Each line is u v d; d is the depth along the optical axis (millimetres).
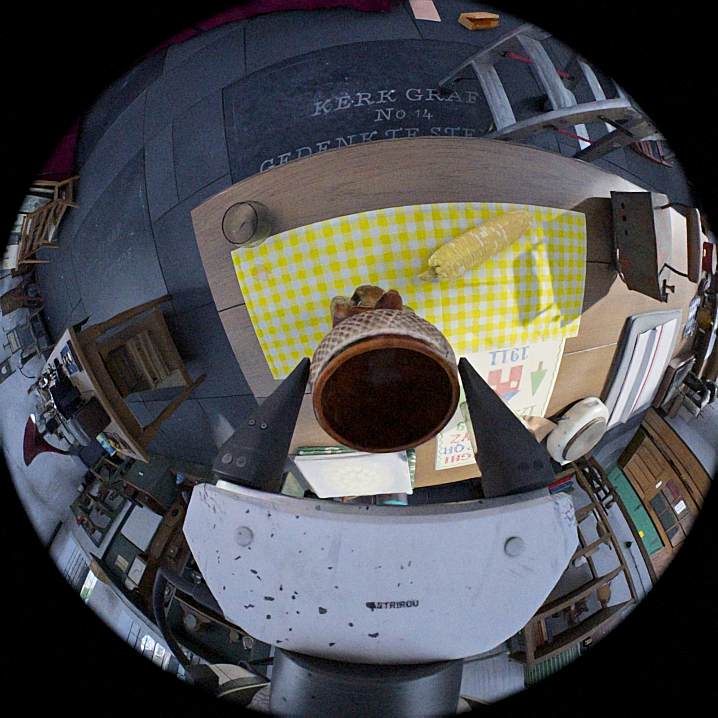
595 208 201
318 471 472
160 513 1604
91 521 986
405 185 242
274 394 98
